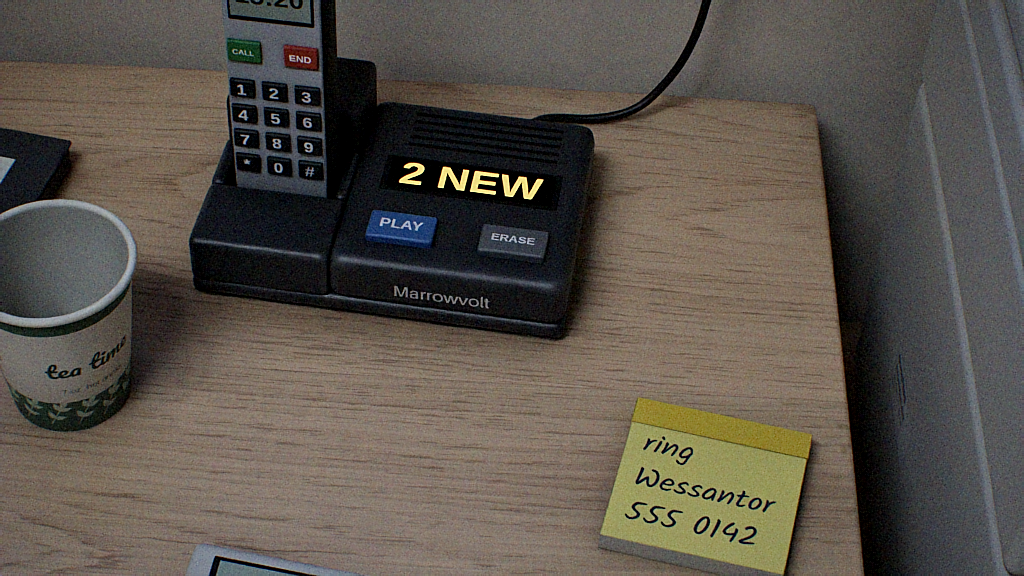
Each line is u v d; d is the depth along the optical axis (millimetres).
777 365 846
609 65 984
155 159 926
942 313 833
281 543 767
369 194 861
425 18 967
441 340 849
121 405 811
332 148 852
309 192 865
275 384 827
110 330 766
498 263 833
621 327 859
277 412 815
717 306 870
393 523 776
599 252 892
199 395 820
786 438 802
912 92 987
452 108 961
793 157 945
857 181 1034
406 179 868
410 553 766
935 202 861
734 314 867
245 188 861
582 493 791
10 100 953
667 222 908
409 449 804
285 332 848
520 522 779
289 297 852
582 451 807
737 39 968
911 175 918
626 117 961
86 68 973
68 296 819
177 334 845
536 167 878
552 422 818
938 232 851
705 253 894
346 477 792
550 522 780
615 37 971
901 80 982
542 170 877
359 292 843
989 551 724
